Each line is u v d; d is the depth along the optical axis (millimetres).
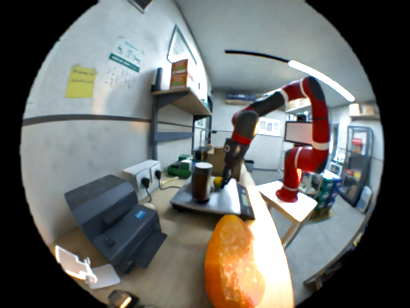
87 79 176
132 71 376
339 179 711
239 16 494
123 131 423
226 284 82
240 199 423
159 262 165
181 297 73
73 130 180
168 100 564
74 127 182
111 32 143
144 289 71
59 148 129
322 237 465
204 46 1191
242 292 59
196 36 957
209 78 2325
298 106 1361
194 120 1373
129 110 437
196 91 760
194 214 384
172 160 975
